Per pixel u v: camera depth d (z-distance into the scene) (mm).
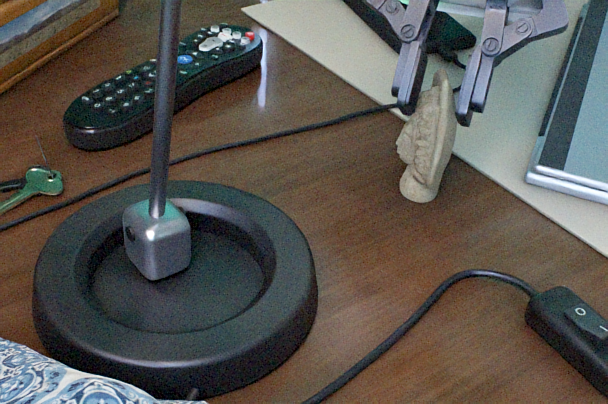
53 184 503
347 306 439
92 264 436
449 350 418
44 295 398
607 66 646
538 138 569
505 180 539
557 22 467
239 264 454
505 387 400
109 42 673
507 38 472
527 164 556
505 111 612
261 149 558
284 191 520
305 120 591
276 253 433
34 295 404
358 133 581
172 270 436
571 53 666
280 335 392
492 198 527
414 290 452
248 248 460
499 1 471
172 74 354
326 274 459
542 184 531
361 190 526
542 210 515
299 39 691
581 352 401
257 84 630
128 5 734
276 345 392
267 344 386
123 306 422
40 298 397
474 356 415
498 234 497
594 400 397
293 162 547
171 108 369
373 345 417
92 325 384
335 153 559
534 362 414
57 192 498
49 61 638
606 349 399
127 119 541
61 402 311
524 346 423
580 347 402
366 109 599
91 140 534
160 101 364
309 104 610
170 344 377
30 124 566
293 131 574
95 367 375
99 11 682
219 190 475
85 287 411
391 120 598
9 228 476
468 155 561
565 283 464
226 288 438
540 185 532
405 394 393
